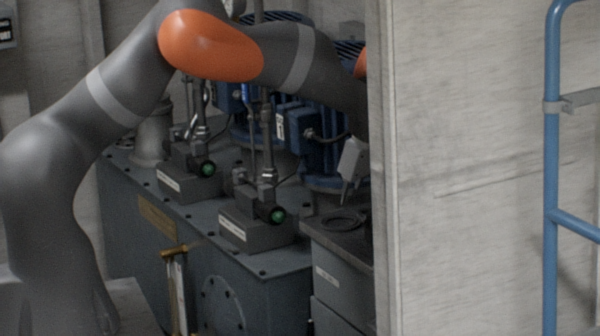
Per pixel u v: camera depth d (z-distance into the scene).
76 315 2.707
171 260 3.405
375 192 2.067
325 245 2.876
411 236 2.040
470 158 2.051
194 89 3.432
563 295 2.224
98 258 4.182
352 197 2.896
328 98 2.609
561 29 2.063
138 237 3.732
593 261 2.230
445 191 2.042
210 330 3.356
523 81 2.057
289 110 3.141
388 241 2.047
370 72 2.003
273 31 2.551
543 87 2.079
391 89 1.948
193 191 3.433
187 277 3.458
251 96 3.454
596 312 2.204
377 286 2.126
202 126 3.466
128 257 3.847
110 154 3.798
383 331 2.141
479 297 2.139
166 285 3.613
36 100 3.940
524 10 2.019
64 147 2.628
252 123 3.180
